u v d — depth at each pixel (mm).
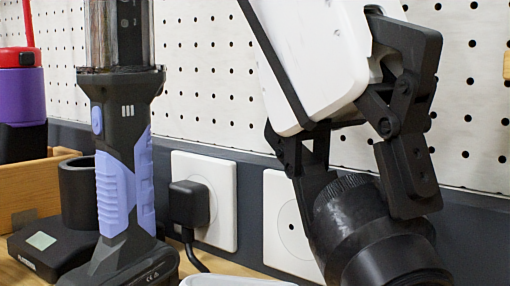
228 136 503
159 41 555
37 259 429
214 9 492
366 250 252
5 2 815
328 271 266
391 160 252
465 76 340
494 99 329
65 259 422
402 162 250
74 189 458
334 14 261
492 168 336
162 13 545
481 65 332
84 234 455
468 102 341
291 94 300
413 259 240
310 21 276
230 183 454
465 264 327
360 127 402
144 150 387
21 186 555
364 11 275
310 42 278
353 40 255
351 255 255
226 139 505
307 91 289
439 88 354
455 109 348
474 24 331
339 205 270
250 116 479
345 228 259
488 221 313
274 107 323
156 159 537
